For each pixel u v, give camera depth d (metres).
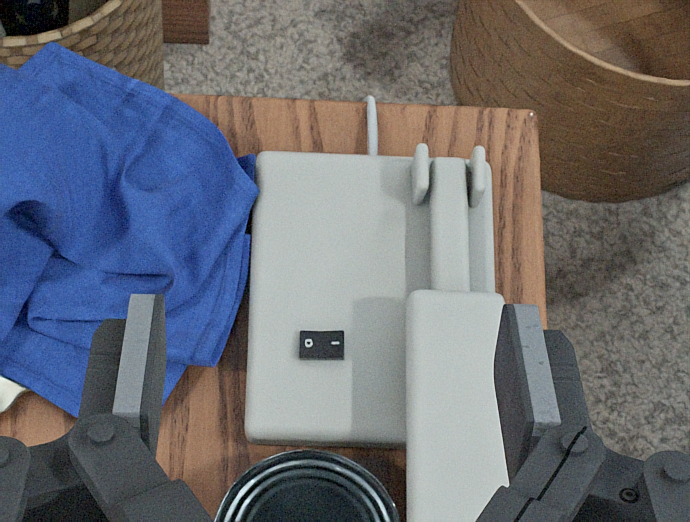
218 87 1.535
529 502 0.236
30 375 0.654
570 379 0.276
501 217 0.709
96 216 0.675
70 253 0.669
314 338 0.651
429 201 0.686
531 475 0.248
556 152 1.422
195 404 0.662
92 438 0.248
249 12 1.572
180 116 0.710
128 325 0.276
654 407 1.434
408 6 1.590
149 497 0.233
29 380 0.652
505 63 1.352
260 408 0.641
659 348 1.458
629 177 1.444
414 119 0.727
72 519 0.253
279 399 0.643
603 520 0.255
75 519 0.253
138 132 0.710
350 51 1.563
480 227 0.682
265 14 1.573
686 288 1.486
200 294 0.676
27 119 0.636
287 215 0.678
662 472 0.250
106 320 0.283
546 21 1.592
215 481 0.649
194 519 0.230
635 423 1.426
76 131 0.664
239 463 0.653
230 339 0.675
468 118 0.729
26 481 0.242
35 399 0.658
